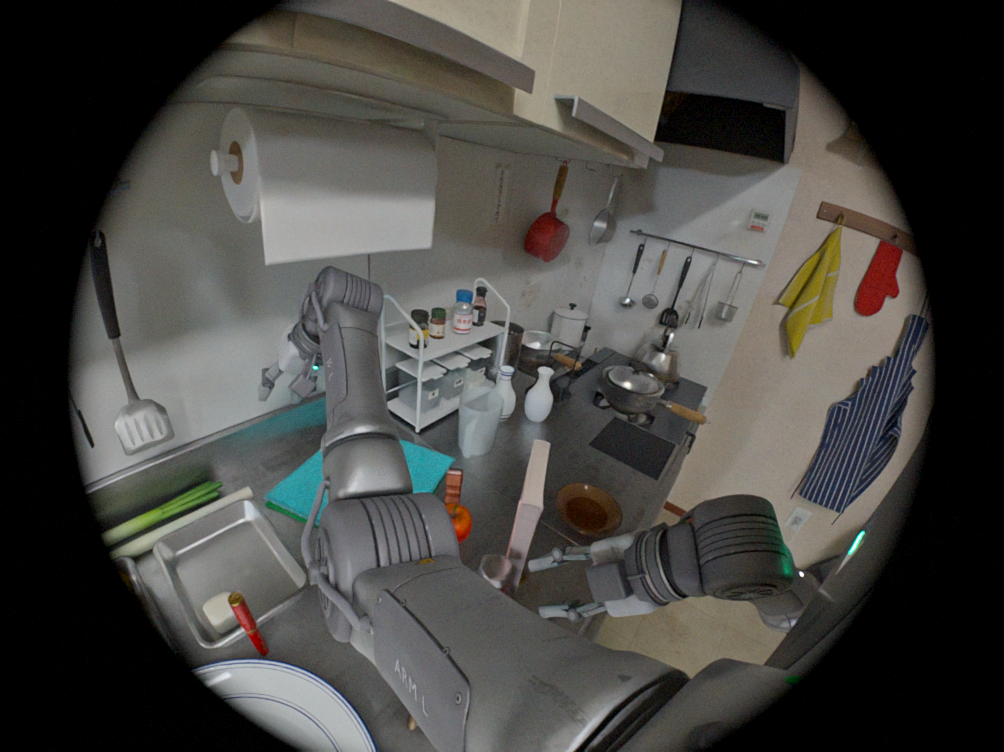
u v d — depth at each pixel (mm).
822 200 1138
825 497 1315
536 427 907
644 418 1162
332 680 390
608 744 79
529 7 343
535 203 1098
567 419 958
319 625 445
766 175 1217
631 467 823
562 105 460
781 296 1314
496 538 613
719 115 1213
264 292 584
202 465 582
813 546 1474
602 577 323
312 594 480
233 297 546
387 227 442
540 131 488
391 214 439
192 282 490
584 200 1334
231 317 555
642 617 1342
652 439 928
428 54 286
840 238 1114
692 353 1576
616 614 329
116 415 458
